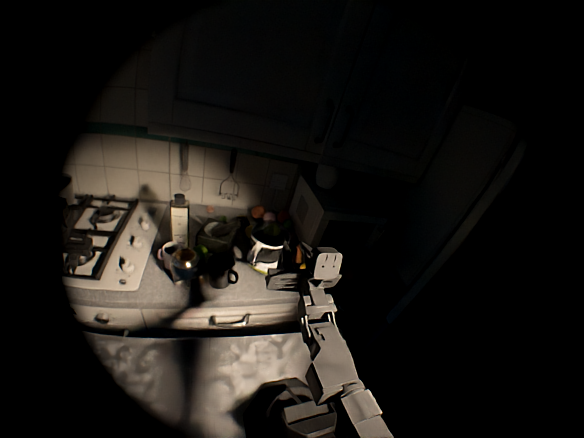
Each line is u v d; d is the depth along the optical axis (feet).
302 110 2.200
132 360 1.438
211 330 2.647
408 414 3.714
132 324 2.181
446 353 3.396
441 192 2.944
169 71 1.659
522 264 3.302
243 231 3.340
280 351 1.904
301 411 1.180
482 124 2.400
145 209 3.034
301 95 2.107
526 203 2.594
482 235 2.661
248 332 2.961
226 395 1.484
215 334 2.730
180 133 2.008
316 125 2.333
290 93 2.068
